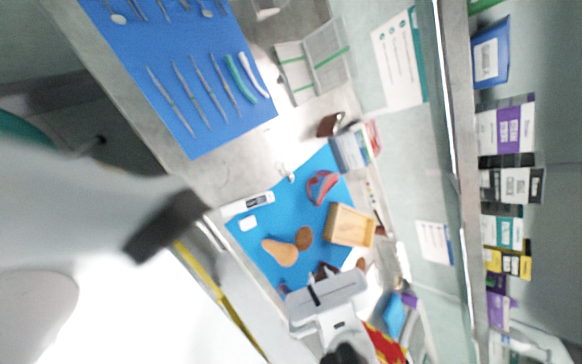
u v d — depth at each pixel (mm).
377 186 934
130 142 1018
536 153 492
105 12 326
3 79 687
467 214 543
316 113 675
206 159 439
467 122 428
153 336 432
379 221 982
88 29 315
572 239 614
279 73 568
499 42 361
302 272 641
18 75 702
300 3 618
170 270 451
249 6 502
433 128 695
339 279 434
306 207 648
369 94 783
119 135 989
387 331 1087
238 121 485
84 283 361
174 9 390
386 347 464
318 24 675
